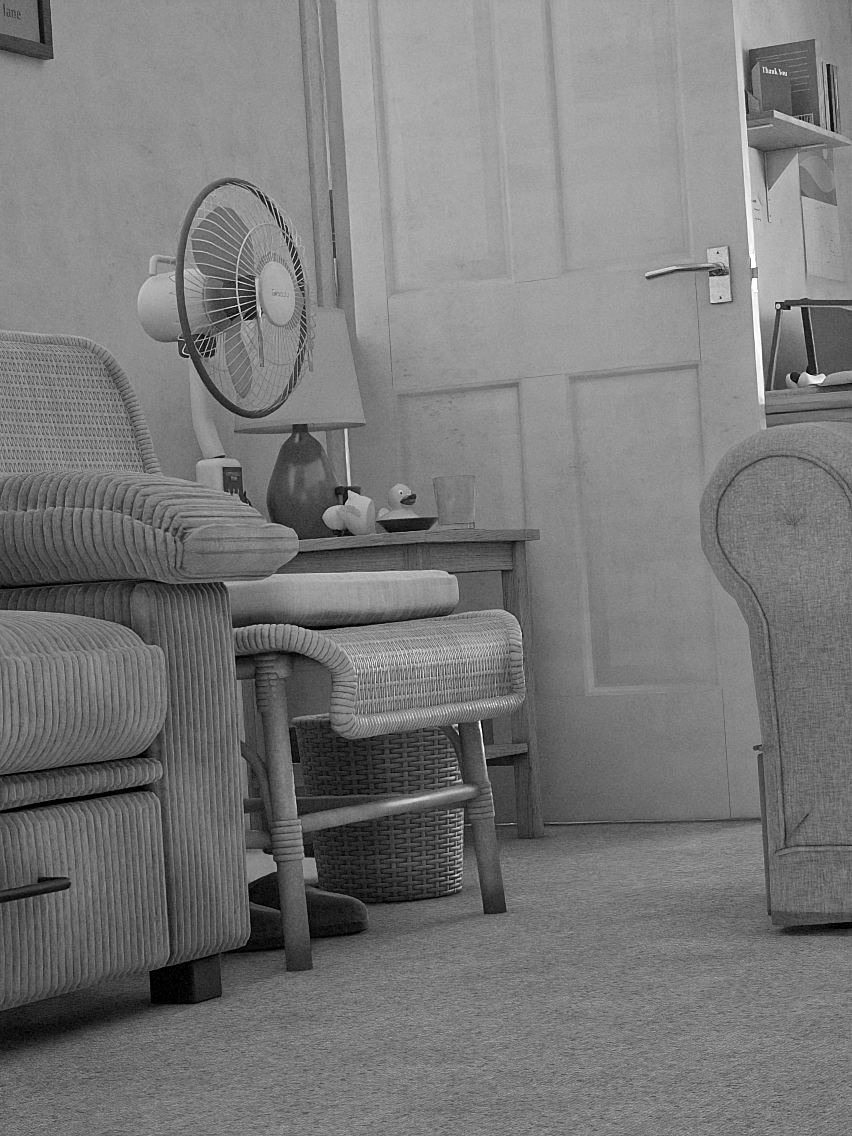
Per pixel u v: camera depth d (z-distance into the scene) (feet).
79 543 9.547
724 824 15.902
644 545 16.322
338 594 11.069
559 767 16.577
